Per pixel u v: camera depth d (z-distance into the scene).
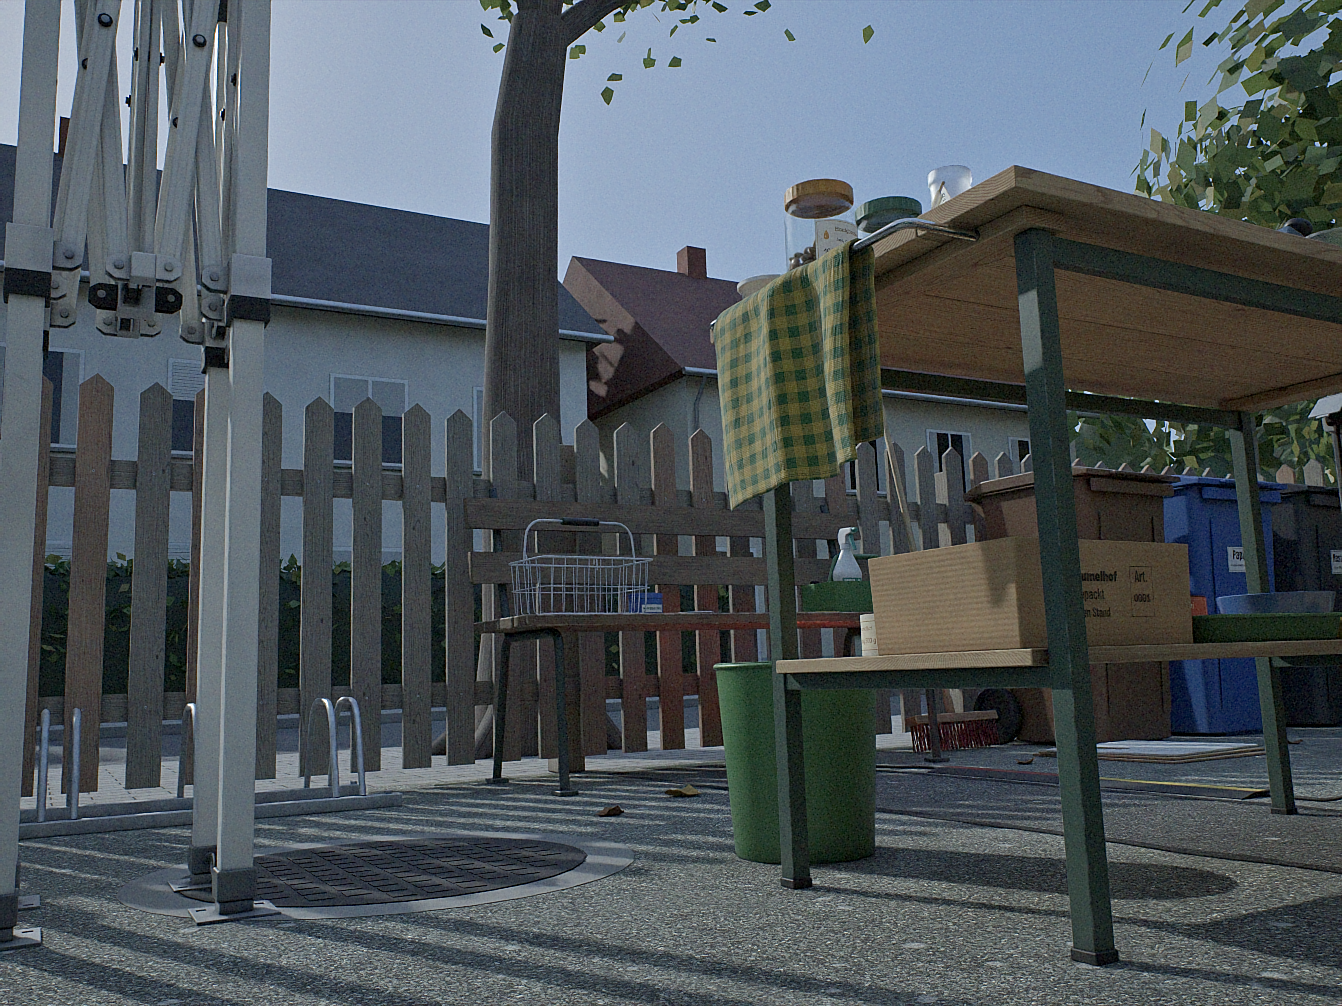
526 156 4.962
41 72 1.504
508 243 4.872
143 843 2.203
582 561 3.366
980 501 4.187
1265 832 1.840
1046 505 1.161
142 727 2.879
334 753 2.685
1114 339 1.704
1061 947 1.157
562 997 1.041
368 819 2.462
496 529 3.303
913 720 3.747
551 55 5.119
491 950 1.232
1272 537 4.233
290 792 2.908
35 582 2.813
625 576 3.415
